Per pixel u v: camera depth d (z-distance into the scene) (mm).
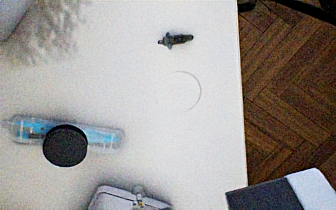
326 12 669
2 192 652
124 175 660
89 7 533
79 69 570
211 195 696
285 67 1412
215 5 548
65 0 526
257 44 1364
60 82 576
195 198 696
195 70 588
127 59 570
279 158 1589
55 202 671
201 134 638
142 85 591
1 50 548
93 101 595
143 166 655
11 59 554
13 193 655
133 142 633
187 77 592
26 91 578
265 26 1338
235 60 587
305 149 1580
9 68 560
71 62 564
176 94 602
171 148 645
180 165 662
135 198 646
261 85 1435
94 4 532
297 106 1489
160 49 568
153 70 582
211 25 560
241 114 629
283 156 1586
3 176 638
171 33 559
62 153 580
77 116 603
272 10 1316
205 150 653
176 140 639
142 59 572
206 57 580
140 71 580
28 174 641
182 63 581
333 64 1427
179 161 658
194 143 645
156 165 657
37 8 527
